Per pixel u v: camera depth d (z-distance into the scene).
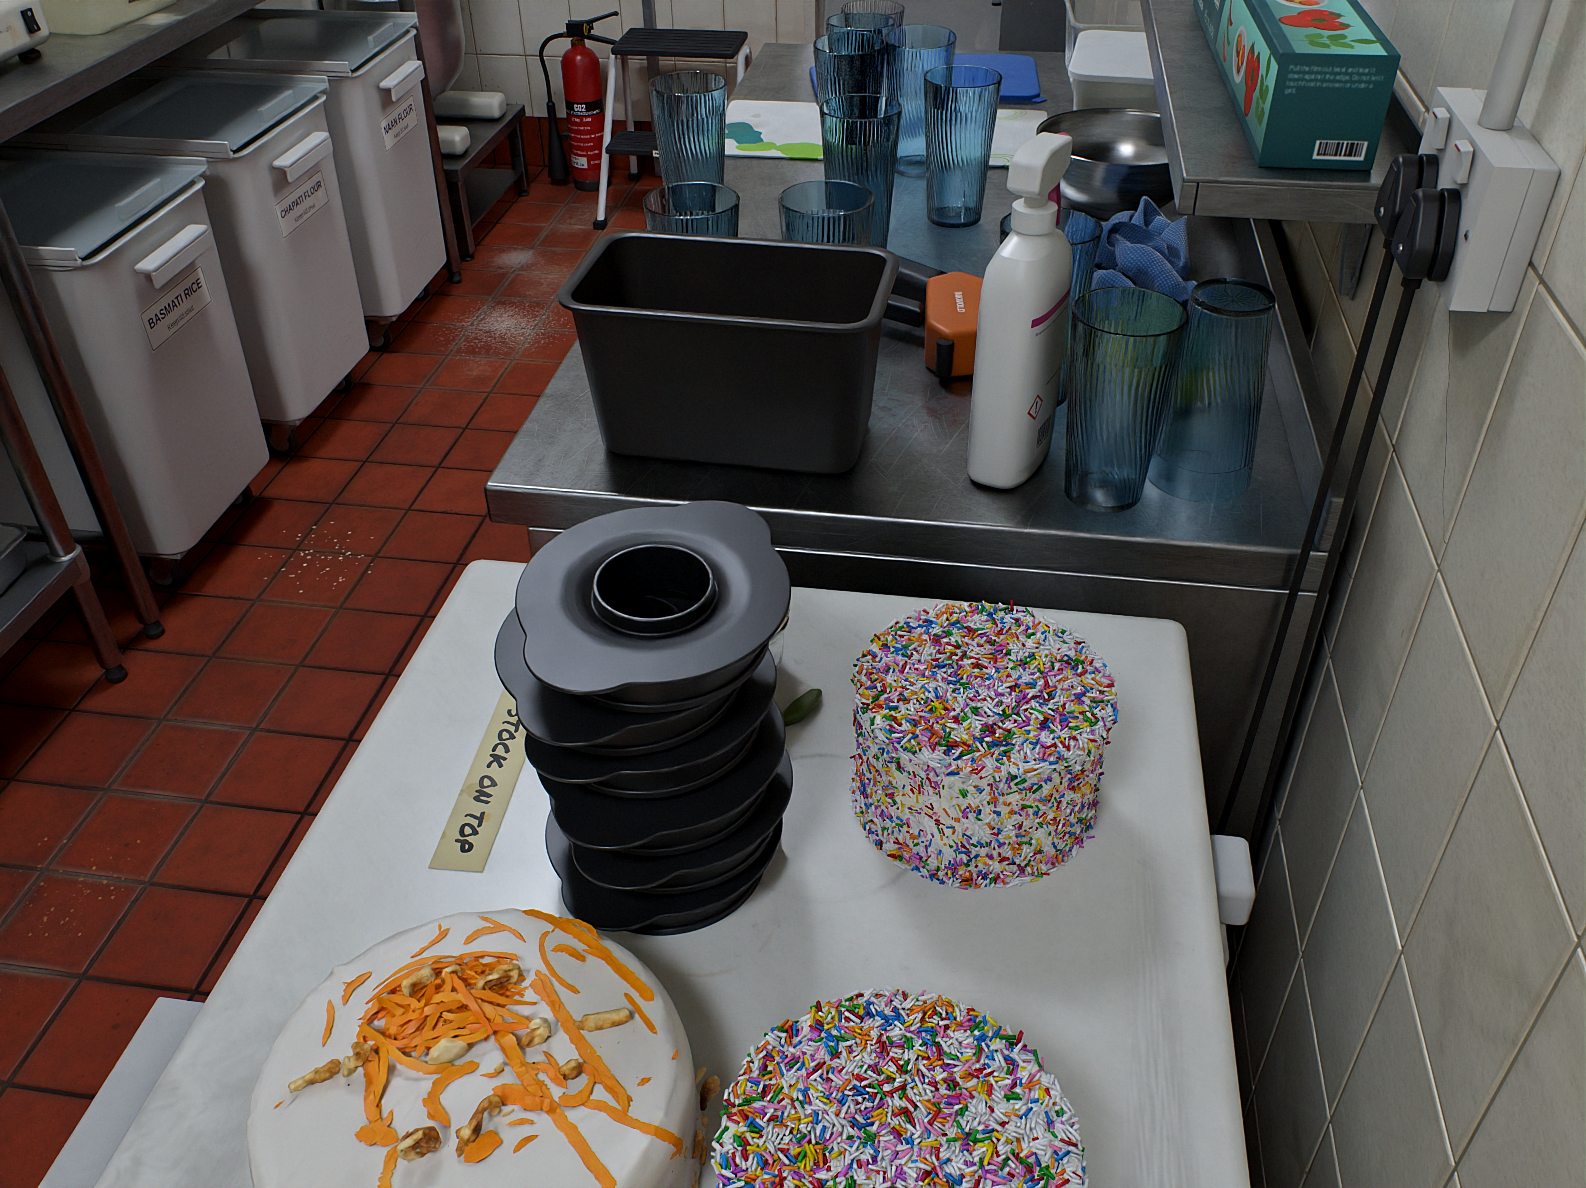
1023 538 1.072
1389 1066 0.885
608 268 1.159
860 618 0.993
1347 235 1.117
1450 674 0.837
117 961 1.792
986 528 1.073
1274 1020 1.194
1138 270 1.346
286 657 2.294
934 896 0.784
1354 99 0.950
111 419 2.180
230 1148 0.663
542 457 1.162
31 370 2.142
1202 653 1.113
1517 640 0.739
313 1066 0.617
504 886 0.794
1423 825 0.861
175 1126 0.673
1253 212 0.985
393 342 3.239
